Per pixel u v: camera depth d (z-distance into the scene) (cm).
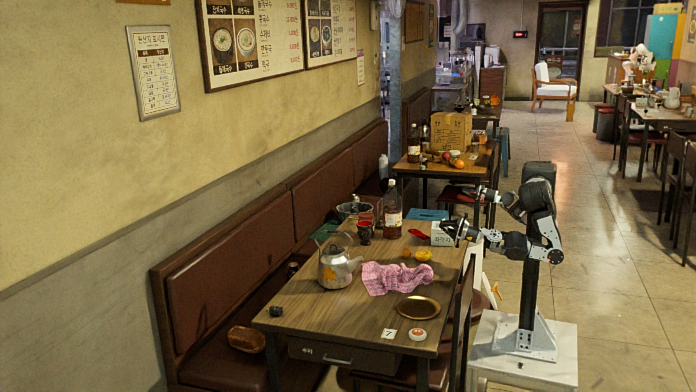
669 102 611.3
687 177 438.9
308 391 261.7
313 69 345.6
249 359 218.3
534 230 200.9
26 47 145.0
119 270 185.1
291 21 302.9
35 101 148.8
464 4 1121.4
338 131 401.3
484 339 222.7
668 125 554.0
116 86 178.2
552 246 183.8
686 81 782.0
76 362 169.2
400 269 219.0
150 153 197.1
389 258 244.8
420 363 181.9
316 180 338.3
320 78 358.8
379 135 485.2
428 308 200.6
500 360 208.6
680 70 815.4
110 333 182.9
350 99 425.4
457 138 435.8
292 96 316.6
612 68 1010.8
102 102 172.7
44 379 157.7
